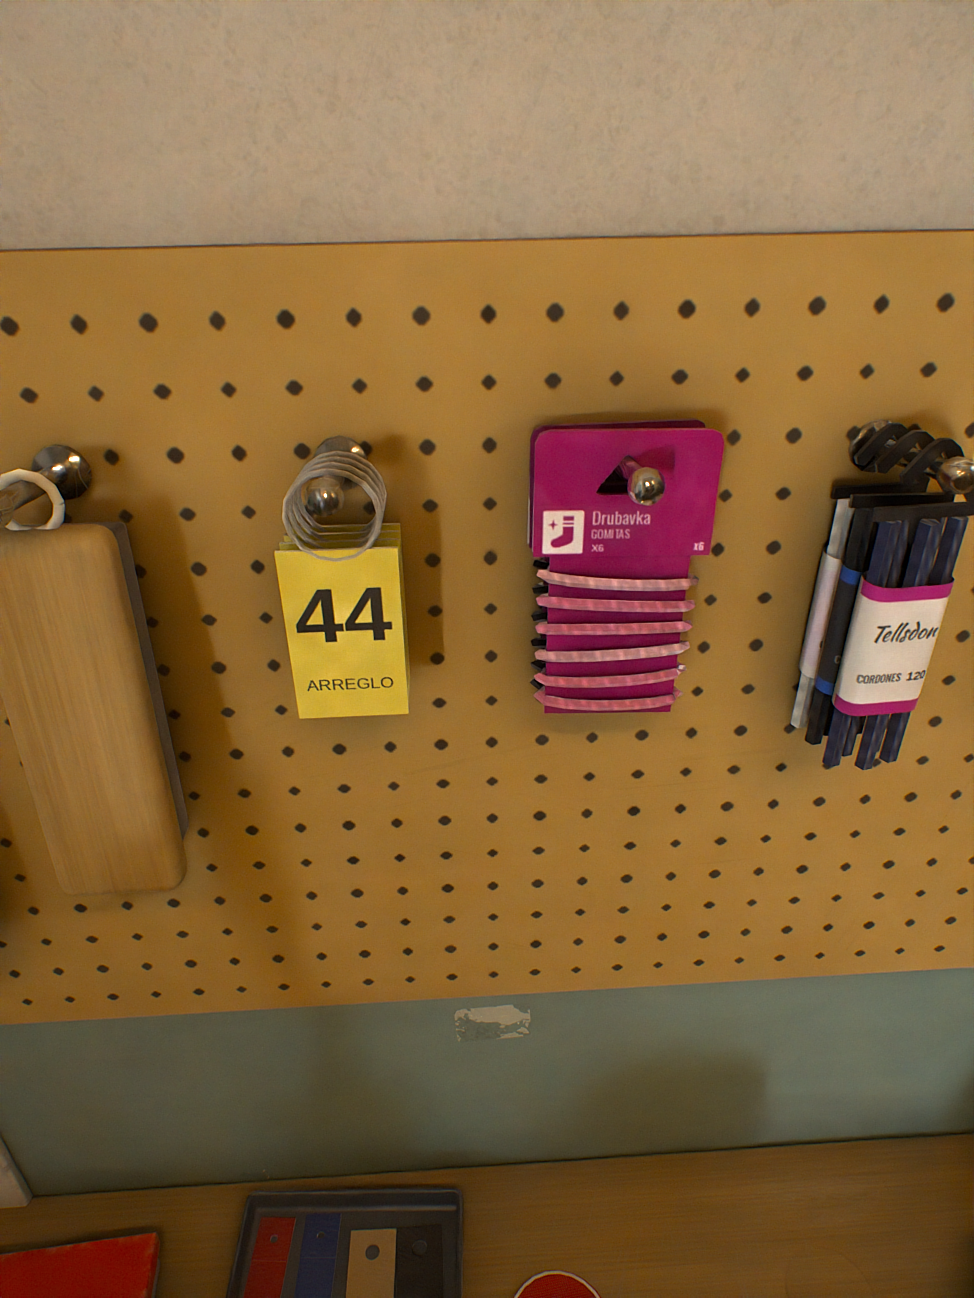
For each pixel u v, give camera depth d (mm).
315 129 298
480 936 491
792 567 378
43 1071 560
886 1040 597
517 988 517
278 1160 631
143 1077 570
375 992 511
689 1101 622
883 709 353
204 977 495
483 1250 596
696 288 316
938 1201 619
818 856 473
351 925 480
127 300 306
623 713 415
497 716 411
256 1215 614
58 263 299
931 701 422
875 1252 591
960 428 350
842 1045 597
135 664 333
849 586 345
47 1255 567
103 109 291
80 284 303
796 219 322
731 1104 627
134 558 358
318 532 343
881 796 453
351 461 317
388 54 288
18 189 302
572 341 323
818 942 511
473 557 367
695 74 296
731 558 374
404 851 453
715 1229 605
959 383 340
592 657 354
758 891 485
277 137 299
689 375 332
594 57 292
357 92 293
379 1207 617
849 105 304
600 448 314
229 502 348
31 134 294
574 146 305
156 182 303
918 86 302
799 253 311
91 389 322
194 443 334
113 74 287
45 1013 504
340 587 320
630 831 455
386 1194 610
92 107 291
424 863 459
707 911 491
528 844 456
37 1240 605
